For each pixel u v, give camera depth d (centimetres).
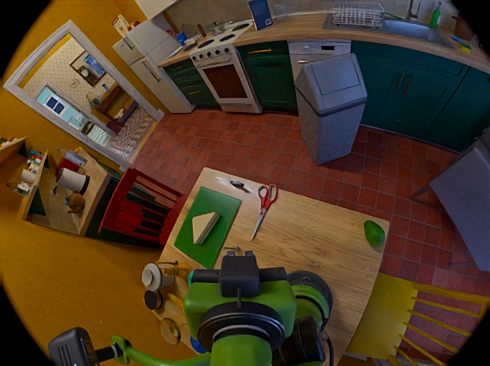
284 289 12.2
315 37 79.7
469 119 60.6
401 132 118.2
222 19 131.8
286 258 48.0
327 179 129.5
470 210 45.5
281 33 88.7
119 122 344.4
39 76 146.3
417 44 49.8
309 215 51.4
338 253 43.5
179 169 191.5
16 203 42.7
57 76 178.7
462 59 37.5
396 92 86.2
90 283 45.5
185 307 10.2
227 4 113.7
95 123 300.0
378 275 56.7
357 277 38.5
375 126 130.7
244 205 60.4
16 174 59.5
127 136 298.4
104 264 64.3
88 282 45.2
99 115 293.8
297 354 14.3
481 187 37.3
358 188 117.5
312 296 28.0
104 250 76.4
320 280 38.3
